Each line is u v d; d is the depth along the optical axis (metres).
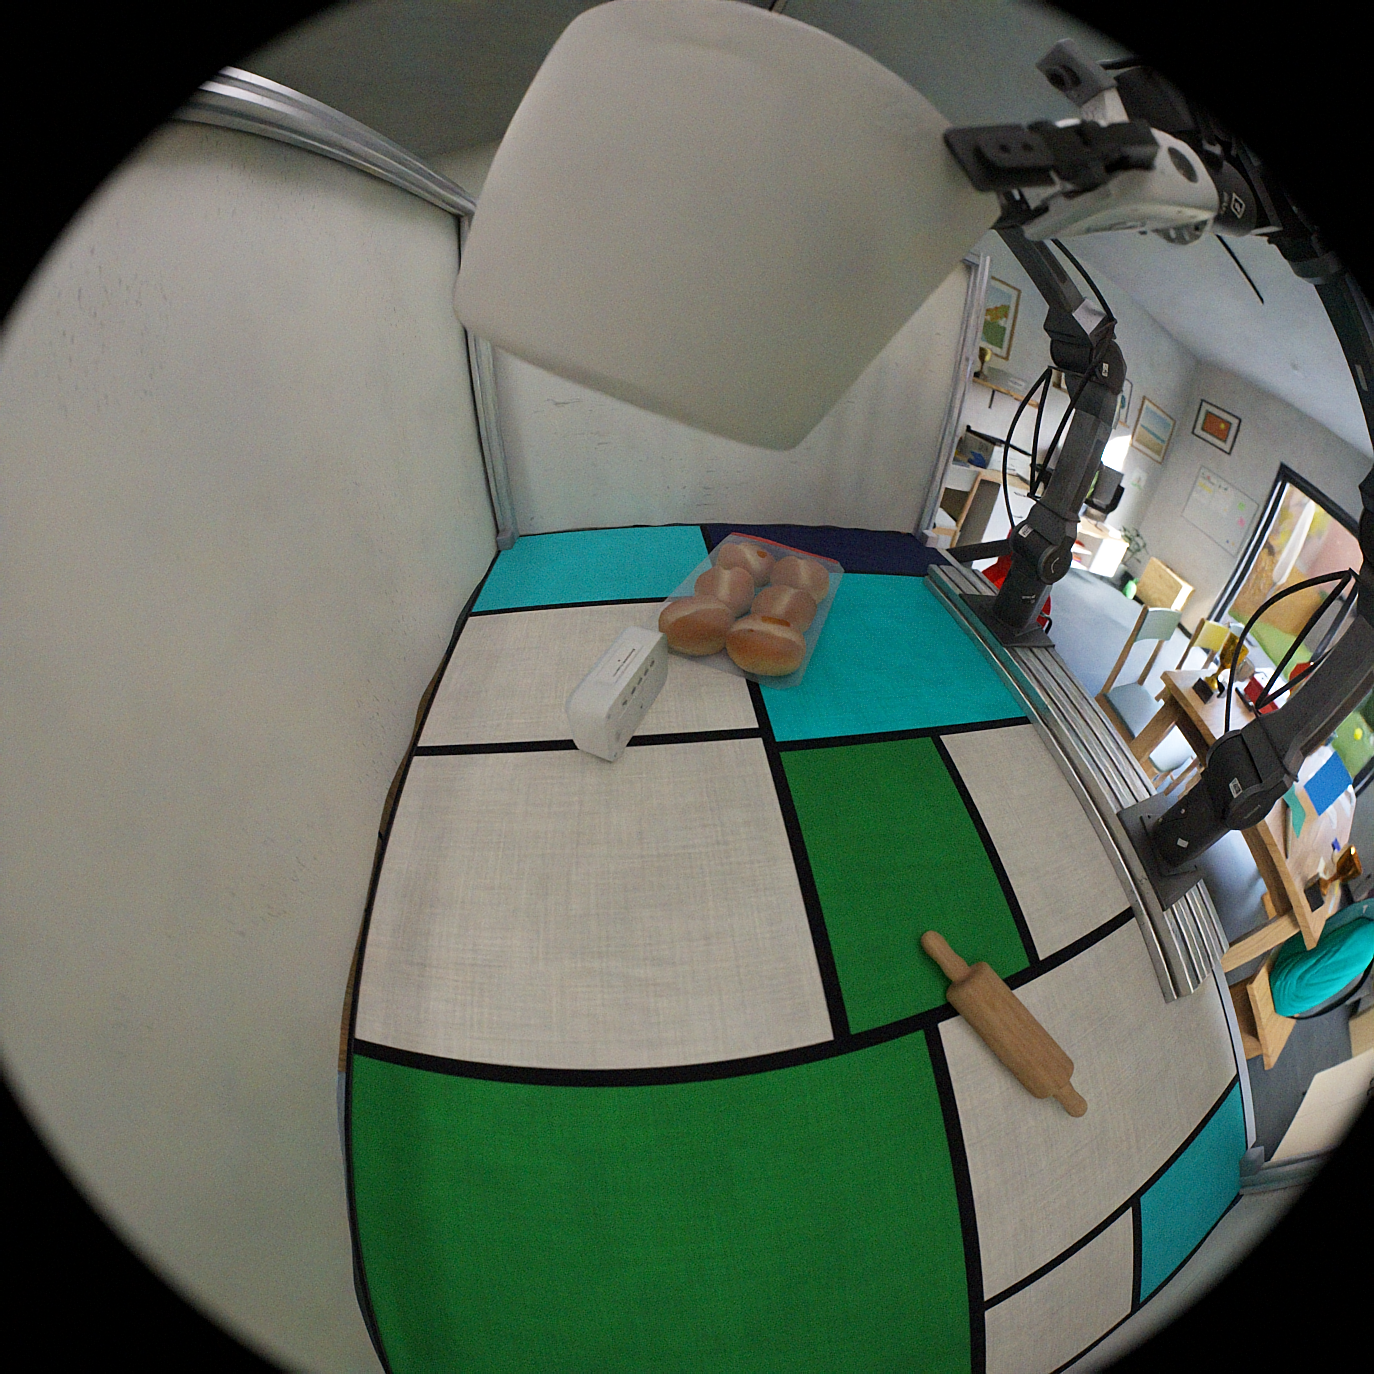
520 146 0.073
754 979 0.284
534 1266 0.111
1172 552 2.539
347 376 0.250
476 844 0.351
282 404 0.184
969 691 0.509
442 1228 0.118
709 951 0.300
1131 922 0.272
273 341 0.149
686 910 0.323
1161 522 2.592
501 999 0.261
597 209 0.092
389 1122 0.172
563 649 0.539
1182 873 0.254
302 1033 0.173
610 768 0.417
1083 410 0.320
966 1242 0.104
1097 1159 0.116
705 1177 0.177
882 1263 0.109
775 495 0.786
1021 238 0.182
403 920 0.293
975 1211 0.124
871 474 0.763
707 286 0.118
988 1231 0.106
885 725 0.464
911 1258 0.107
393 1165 0.147
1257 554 1.529
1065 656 2.050
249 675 0.198
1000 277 1.521
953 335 0.540
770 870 0.348
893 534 0.847
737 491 0.774
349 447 0.284
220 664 0.170
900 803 0.394
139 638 0.102
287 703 0.240
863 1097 0.214
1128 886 0.292
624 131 0.064
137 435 0.071
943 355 0.573
